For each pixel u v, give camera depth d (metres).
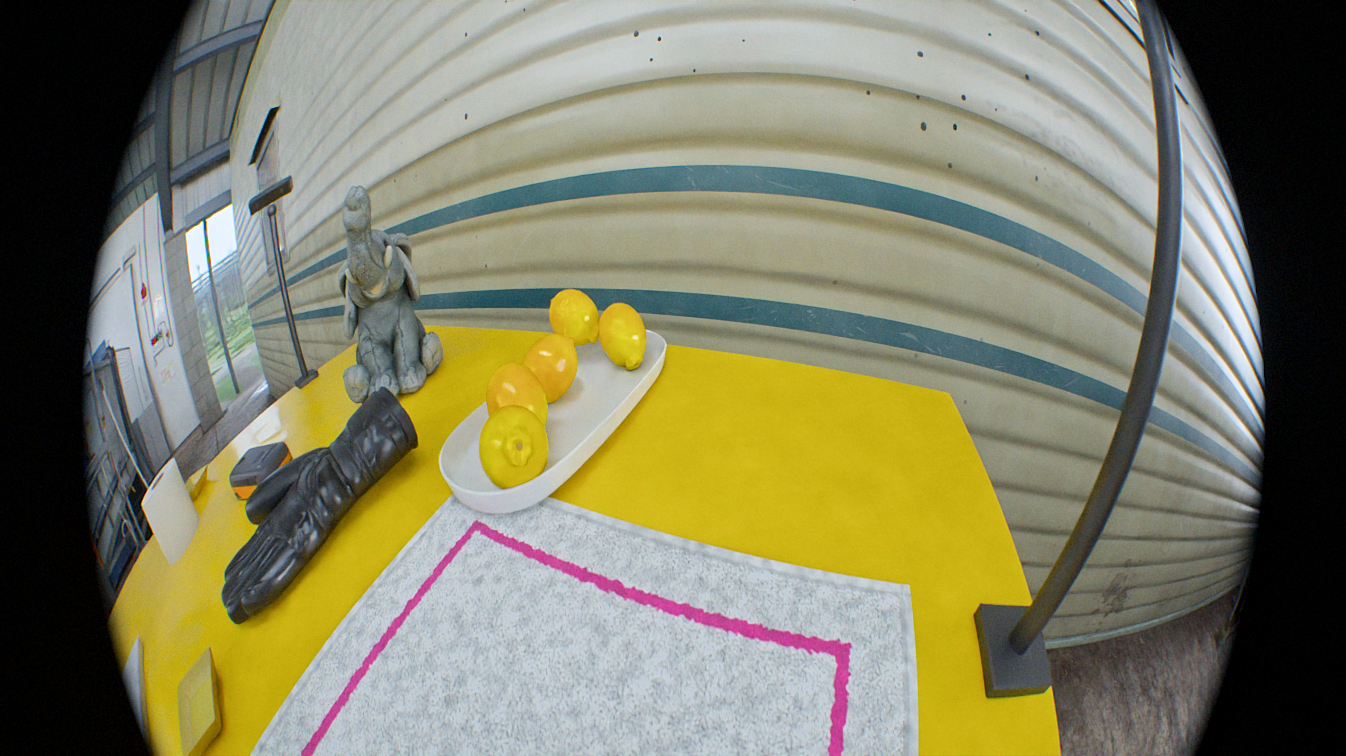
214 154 1.264
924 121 0.404
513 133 0.629
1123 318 0.326
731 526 0.278
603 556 0.254
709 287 0.654
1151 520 0.373
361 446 0.279
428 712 0.154
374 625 0.190
